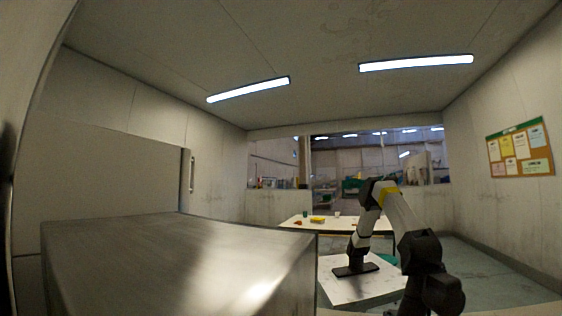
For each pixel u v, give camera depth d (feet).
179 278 0.506
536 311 0.591
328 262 2.413
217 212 11.608
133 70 6.198
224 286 0.497
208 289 0.469
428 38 4.589
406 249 0.946
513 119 4.348
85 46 4.244
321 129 13.517
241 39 5.325
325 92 9.068
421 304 0.771
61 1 0.942
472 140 7.144
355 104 10.406
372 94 9.001
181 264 0.613
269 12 4.296
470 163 7.399
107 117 5.618
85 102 4.780
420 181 20.237
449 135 9.523
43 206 0.848
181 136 9.363
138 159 1.760
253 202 14.627
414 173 22.374
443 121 10.151
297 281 0.722
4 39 0.317
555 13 1.951
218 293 0.454
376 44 5.314
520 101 3.914
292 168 64.524
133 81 6.656
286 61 6.582
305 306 0.828
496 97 5.107
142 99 7.138
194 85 8.047
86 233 0.703
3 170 0.825
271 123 14.218
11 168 1.196
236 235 1.088
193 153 10.141
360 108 10.975
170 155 2.195
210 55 6.005
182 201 2.308
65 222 0.771
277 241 0.994
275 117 12.870
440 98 8.624
